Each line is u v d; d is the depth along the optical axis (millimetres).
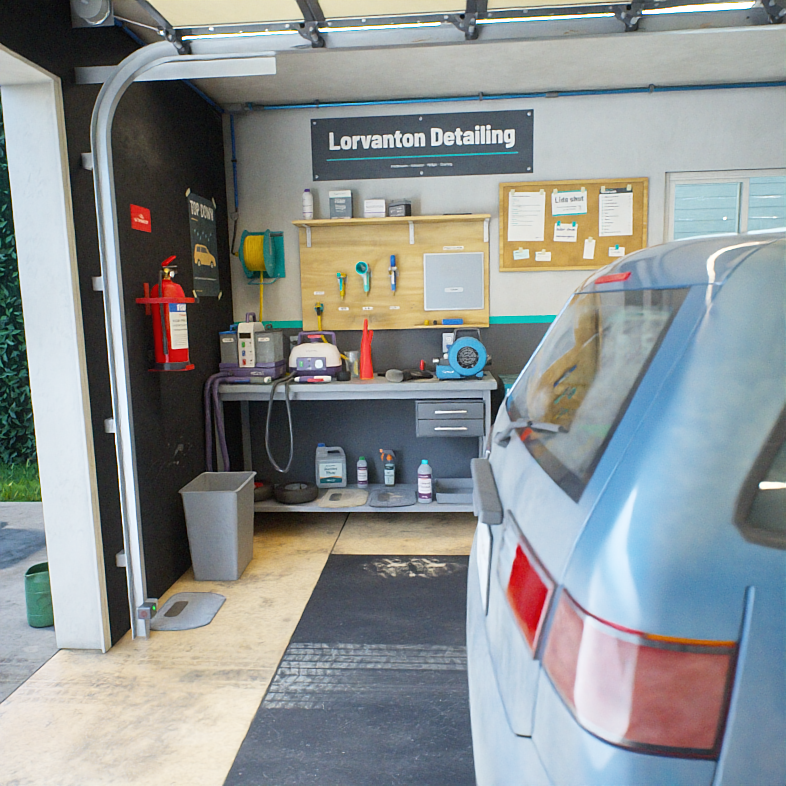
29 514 4366
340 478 4097
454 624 2734
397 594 3028
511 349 4061
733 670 746
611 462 894
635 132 3833
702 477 764
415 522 4030
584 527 876
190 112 3497
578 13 2184
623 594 759
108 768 1926
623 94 3809
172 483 3211
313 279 4072
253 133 3992
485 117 3879
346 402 4184
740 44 3149
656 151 3840
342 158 3971
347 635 2663
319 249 4043
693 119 3801
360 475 4074
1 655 2577
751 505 754
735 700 715
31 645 2649
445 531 3859
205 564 3215
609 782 739
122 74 2385
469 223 3956
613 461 890
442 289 4007
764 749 708
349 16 2185
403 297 4047
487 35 2277
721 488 757
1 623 2842
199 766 1926
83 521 2529
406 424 4176
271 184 4027
